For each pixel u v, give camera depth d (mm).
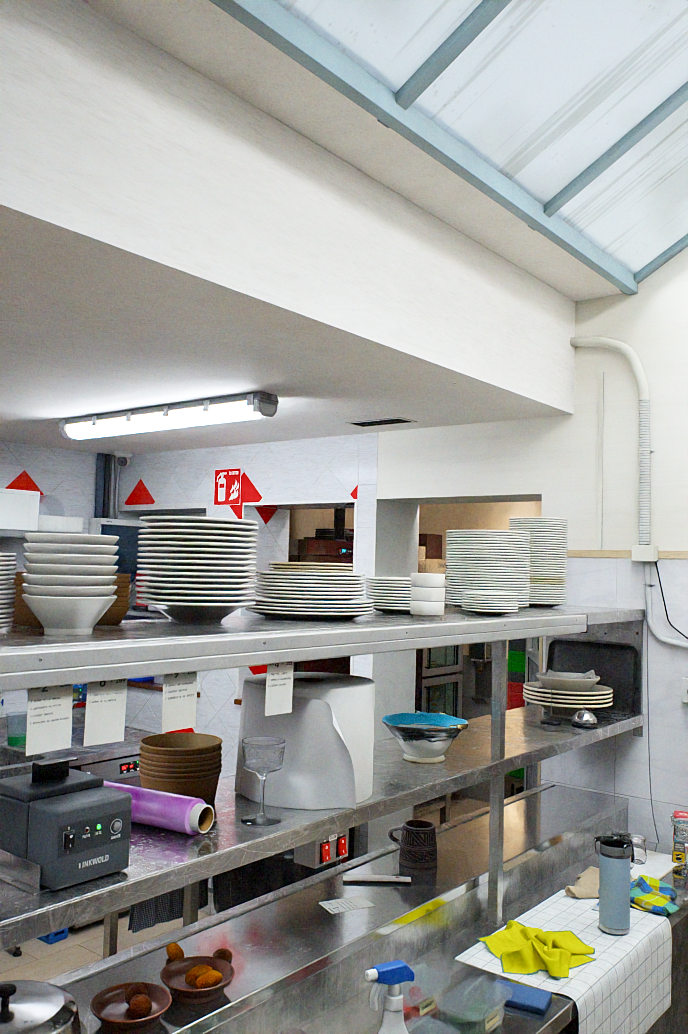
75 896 1339
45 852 1359
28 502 4459
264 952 1880
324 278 2285
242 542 1862
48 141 1650
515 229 2799
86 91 1718
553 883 2697
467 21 1990
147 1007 1559
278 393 3242
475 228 2800
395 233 2542
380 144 2261
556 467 3535
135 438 4538
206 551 1791
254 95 2041
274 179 2140
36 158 1630
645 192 2882
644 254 3235
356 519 4151
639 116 2531
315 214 2260
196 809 1641
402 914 2108
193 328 2373
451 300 2780
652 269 3311
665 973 2395
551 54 2189
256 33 1782
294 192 2197
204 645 1515
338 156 2333
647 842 3136
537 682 3297
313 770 1854
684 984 2709
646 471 3260
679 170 2846
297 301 2200
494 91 2226
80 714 5073
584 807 3113
